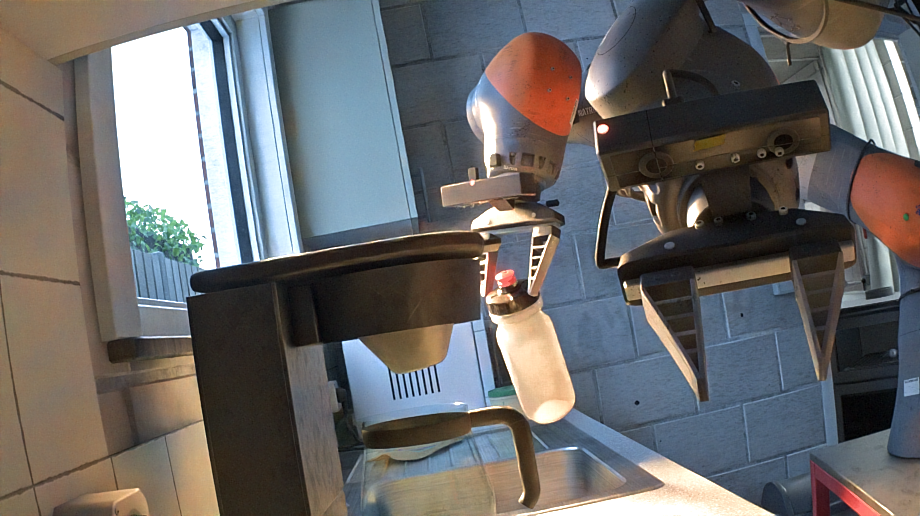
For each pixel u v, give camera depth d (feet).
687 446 7.909
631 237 7.979
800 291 1.106
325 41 6.790
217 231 6.404
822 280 1.116
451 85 8.054
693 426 7.914
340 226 6.742
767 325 7.925
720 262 1.266
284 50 6.795
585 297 7.980
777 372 7.909
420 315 2.156
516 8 8.066
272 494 2.105
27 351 1.709
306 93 6.779
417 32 8.078
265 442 2.110
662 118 1.225
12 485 1.506
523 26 8.077
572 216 7.995
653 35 1.516
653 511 2.808
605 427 4.971
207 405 2.123
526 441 2.344
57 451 1.768
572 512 3.059
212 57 6.210
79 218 2.202
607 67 1.610
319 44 6.790
